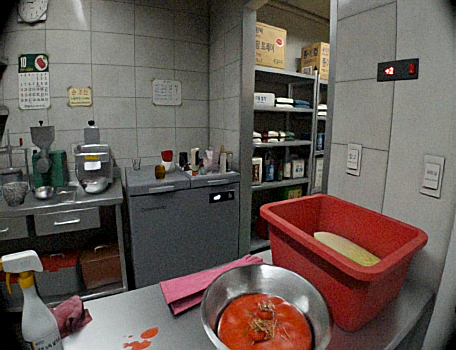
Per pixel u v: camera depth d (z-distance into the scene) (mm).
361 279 529
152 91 2276
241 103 1930
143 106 2256
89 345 550
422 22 722
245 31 1845
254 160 2414
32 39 1704
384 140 904
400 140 844
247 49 1878
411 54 775
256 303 658
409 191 823
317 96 2688
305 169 3010
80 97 1970
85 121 2024
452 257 620
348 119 1052
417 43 750
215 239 1963
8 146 1574
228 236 2023
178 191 1743
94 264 1735
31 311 423
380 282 601
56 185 1750
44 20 1726
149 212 1660
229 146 2187
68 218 1517
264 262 870
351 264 556
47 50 1782
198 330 631
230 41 2040
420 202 787
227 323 588
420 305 681
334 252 610
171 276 1816
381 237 831
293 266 799
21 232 1372
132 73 2161
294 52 3054
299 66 3129
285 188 2772
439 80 697
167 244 1762
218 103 2353
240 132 1975
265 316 595
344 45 1036
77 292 1694
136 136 2265
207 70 2517
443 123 699
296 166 2775
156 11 2174
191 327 640
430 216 755
